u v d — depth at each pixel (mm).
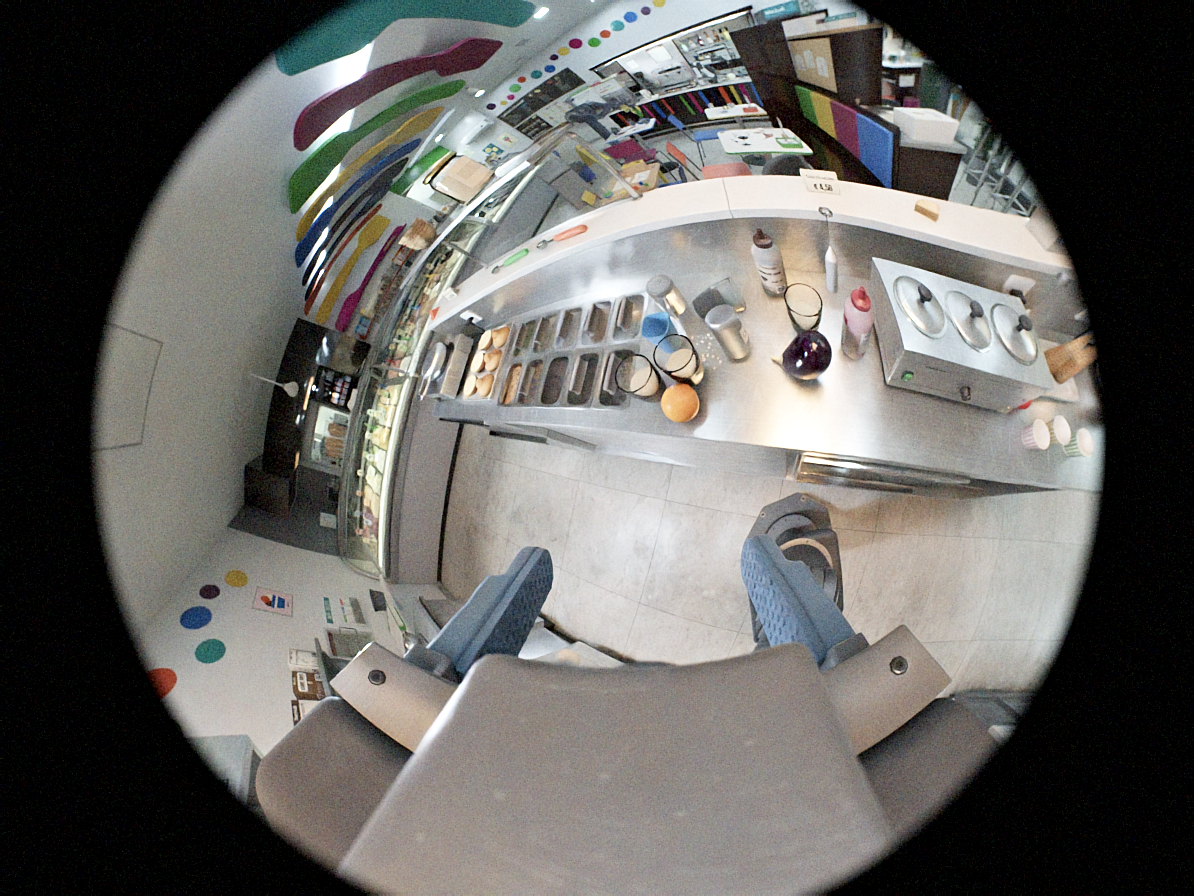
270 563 949
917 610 418
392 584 2227
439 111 1039
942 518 470
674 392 552
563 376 894
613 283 803
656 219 493
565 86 1881
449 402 1322
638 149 1527
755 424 515
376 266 3583
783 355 452
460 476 2834
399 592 2151
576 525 1839
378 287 3946
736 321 475
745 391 539
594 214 635
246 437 1251
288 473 2118
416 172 3283
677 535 1448
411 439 2447
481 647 55
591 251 667
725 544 1287
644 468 1650
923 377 219
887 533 739
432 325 1266
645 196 536
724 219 432
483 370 1160
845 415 397
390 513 2310
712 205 413
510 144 3870
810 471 610
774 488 1204
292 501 2296
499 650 63
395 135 916
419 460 2549
